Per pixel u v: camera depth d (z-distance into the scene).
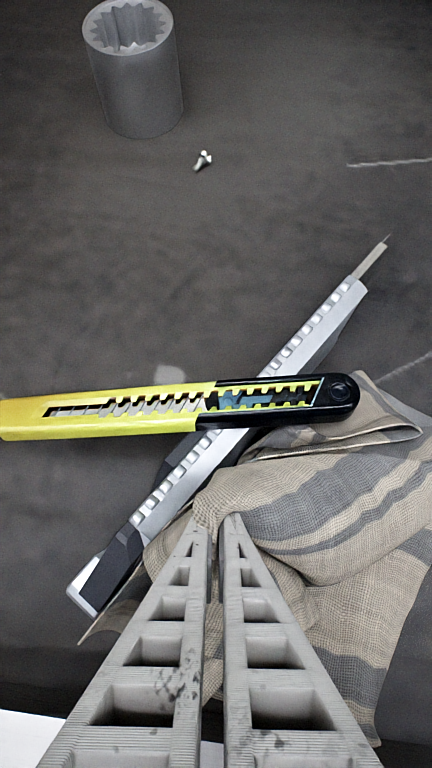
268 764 0.061
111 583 0.169
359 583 0.183
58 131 0.295
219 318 0.244
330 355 0.235
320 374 0.182
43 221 0.271
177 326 0.244
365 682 0.166
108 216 0.270
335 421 0.182
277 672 0.074
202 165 0.277
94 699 0.068
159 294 0.251
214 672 0.172
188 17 0.329
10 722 0.152
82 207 0.273
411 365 0.231
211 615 0.126
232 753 0.061
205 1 0.334
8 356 0.241
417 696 0.183
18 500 0.215
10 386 0.235
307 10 0.327
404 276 0.249
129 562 0.166
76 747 0.061
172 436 0.223
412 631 0.191
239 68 0.309
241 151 0.284
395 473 0.164
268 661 0.083
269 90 0.301
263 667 0.083
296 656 0.078
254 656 0.083
